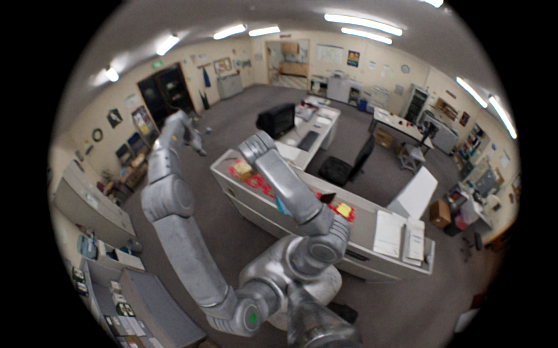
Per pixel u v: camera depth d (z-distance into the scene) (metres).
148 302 0.612
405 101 3.271
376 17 0.803
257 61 5.251
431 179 1.454
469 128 1.782
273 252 0.492
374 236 0.715
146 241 1.527
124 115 1.982
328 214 0.350
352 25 1.638
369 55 3.014
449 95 1.910
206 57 3.447
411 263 0.538
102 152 1.605
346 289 1.261
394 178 2.310
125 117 2.040
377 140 2.926
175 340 0.394
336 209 0.852
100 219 0.774
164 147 0.235
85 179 0.636
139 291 0.631
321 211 0.339
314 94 5.005
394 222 0.751
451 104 2.027
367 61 3.215
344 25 1.810
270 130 1.730
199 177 2.431
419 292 0.925
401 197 1.317
